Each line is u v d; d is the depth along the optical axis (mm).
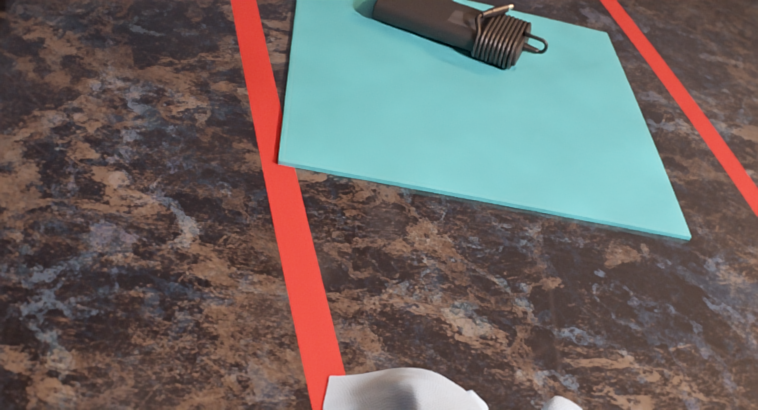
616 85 1032
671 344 729
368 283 705
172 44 895
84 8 912
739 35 1258
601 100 997
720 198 913
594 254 795
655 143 963
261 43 932
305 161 794
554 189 848
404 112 887
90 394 568
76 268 646
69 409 555
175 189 735
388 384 602
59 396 560
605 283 769
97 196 708
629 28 1171
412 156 835
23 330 592
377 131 852
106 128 773
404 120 876
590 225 825
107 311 624
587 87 1011
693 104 1054
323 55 933
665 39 1175
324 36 963
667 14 1243
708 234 859
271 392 605
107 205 703
